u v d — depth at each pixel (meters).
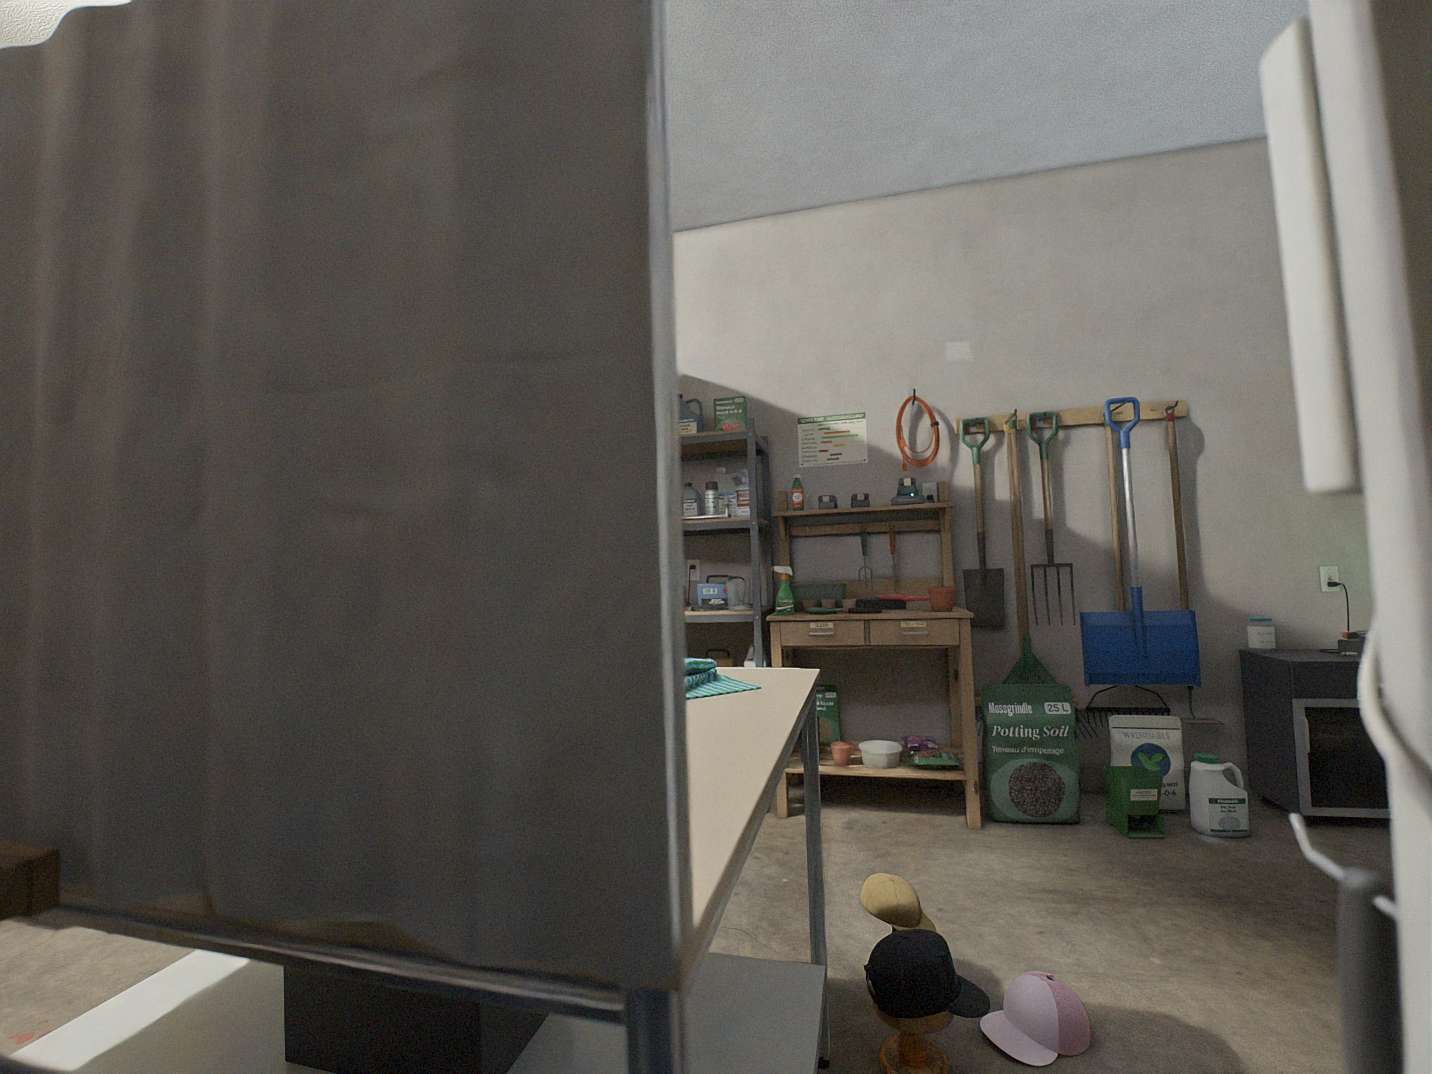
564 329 0.385
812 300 3.307
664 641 0.373
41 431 0.490
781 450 3.307
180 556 0.464
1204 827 2.351
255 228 0.439
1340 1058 1.268
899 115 2.649
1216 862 2.138
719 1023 1.164
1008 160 2.967
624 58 0.376
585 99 0.388
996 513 3.029
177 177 0.479
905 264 3.197
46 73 0.532
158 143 0.479
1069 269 3.002
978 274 3.105
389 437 0.412
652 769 0.351
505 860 0.365
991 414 3.058
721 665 3.128
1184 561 2.768
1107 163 2.982
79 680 0.474
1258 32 2.242
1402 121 0.243
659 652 0.355
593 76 0.386
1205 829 2.348
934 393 3.129
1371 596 2.634
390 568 0.410
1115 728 2.666
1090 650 2.692
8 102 0.536
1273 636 2.599
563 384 0.383
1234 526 2.777
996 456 3.042
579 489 0.375
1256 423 2.775
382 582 0.415
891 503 3.070
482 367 0.382
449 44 0.400
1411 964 0.250
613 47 0.379
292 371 0.431
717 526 2.884
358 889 0.412
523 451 0.382
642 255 0.367
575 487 0.376
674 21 2.155
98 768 0.450
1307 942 1.665
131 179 0.484
